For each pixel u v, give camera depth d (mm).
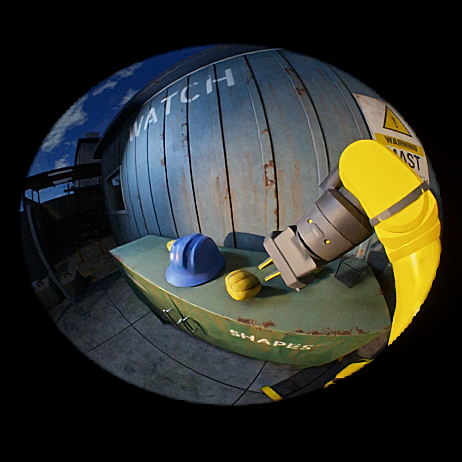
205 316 346
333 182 148
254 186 539
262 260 540
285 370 433
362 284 275
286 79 259
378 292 212
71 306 756
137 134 764
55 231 2496
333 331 167
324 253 137
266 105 373
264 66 240
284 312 268
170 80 415
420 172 140
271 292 352
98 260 2268
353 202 108
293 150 418
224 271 487
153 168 778
